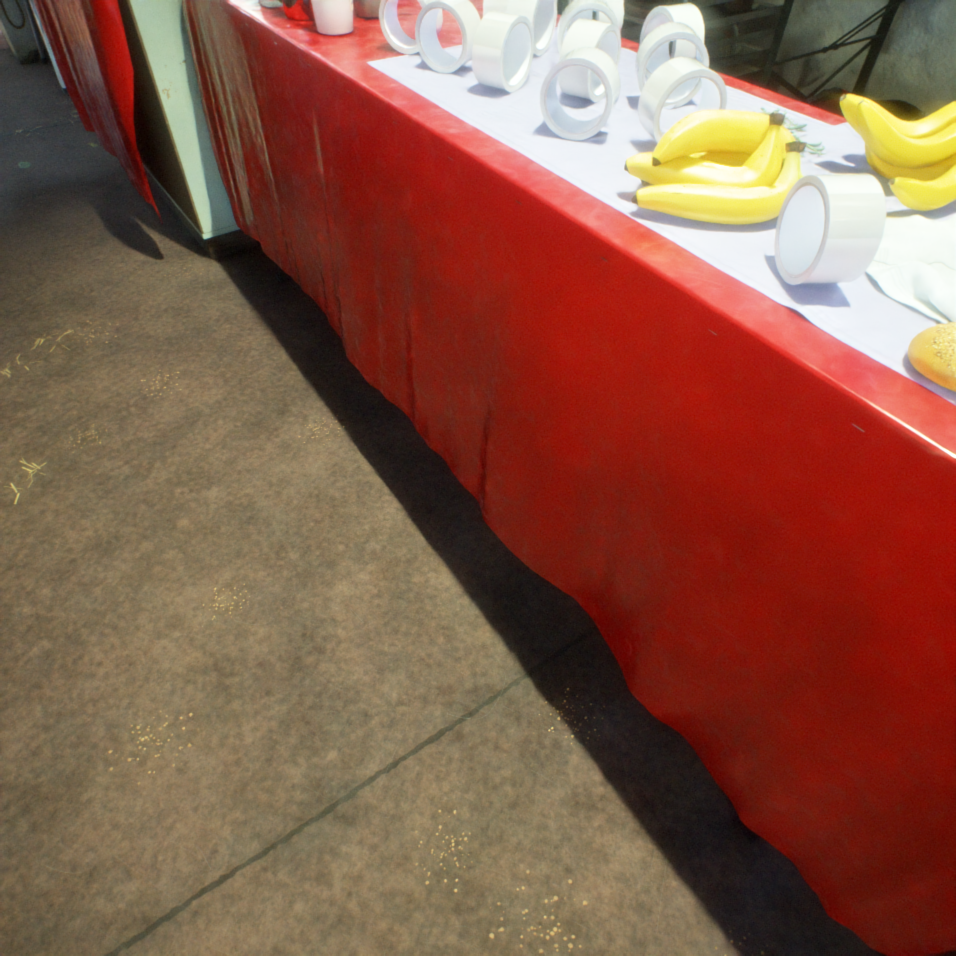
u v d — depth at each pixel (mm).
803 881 944
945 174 704
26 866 954
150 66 1682
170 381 1695
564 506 985
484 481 1147
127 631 1210
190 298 1955
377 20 1244
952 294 576
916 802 624
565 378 840
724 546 704
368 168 1090
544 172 790
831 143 849
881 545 545
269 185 1625
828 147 842
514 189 780
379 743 1074
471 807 1009
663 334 666
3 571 1298
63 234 2214
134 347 1792
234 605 1248
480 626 1219
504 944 893
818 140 851
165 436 1558
